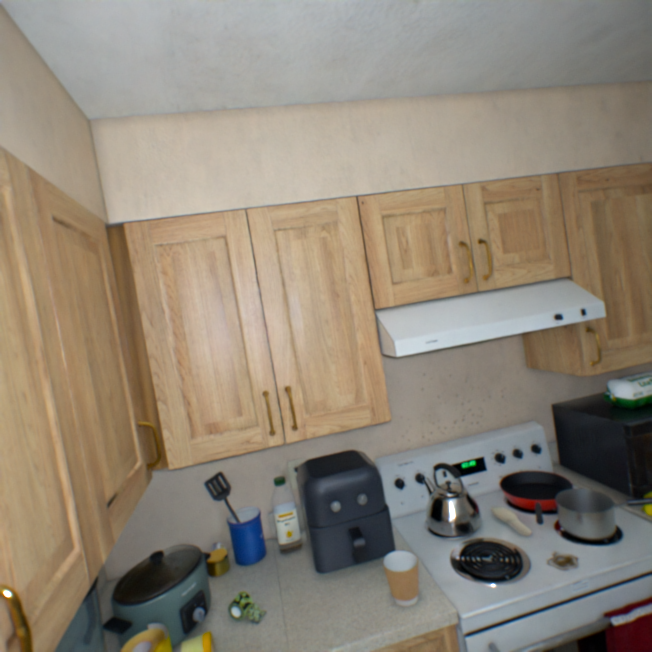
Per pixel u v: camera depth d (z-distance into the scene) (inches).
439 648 46.06
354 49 43.54
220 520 64.68
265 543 64.59
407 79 51.40
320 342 54.01
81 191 41.43
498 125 58.41
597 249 61.77
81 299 36.36
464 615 44.66
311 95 51.45
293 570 56.67
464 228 57.58
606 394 65.37
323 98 52.68
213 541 64.53
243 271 51.95
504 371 73.67
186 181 50.57
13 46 31.59
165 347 50.33
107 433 37.01
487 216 58.56
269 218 52.47
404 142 55.81
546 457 71.87
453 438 71.99
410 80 51.76
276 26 38.14
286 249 53.08
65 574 25.75
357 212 54.63
